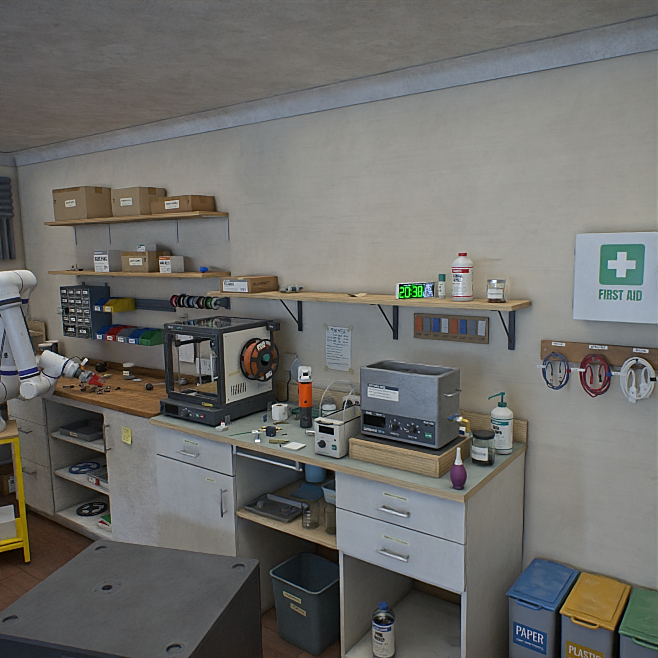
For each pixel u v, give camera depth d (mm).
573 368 2221
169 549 2369
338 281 2865
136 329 3686
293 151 2929
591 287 2082
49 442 3615
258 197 3098
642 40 1999
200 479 2715
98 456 3889
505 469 2230
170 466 2834
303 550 3030
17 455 3193
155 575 2183
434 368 2243
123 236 3808
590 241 2065
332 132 2782
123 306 3732
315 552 3115
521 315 2364
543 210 2265
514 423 2413
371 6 1796
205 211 3219
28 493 3811
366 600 2463
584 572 2340
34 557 3360
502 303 2238
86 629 1880
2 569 3240
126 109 3066
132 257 3472
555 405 2328
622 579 2259
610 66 2074
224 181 3227
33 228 4434
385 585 2584
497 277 2402
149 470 3016
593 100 2119
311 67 2401
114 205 3510
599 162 2132
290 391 3103
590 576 2259
